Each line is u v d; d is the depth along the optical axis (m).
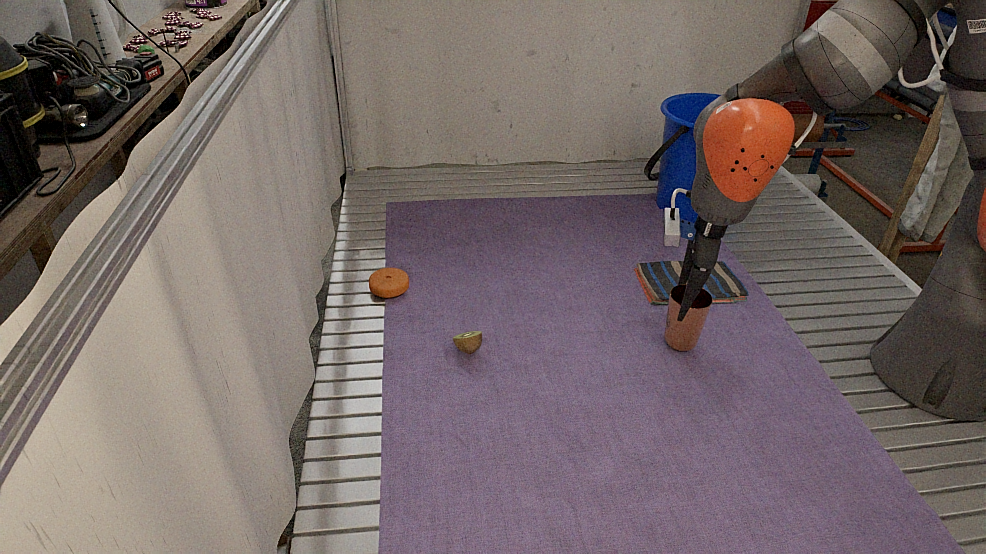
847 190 3.897
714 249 1.057
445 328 1.259
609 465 0.991
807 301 1.368
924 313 1.096
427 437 1.028
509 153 1.896
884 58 0.849
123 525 0.423
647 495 0.946
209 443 0.600
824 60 0.871
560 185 1.800
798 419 1.079
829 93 0.897
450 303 1.327
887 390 1.153
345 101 1.713
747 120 0.908
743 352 1.222
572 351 1.212
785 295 1.385
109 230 0.388
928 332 1.086
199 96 0.643
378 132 1.814
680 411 1.087
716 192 0.991
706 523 0.907
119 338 0.451
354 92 1.732
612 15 1.708
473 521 0.902
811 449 1.025
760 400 1.115
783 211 1.710
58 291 0.333
